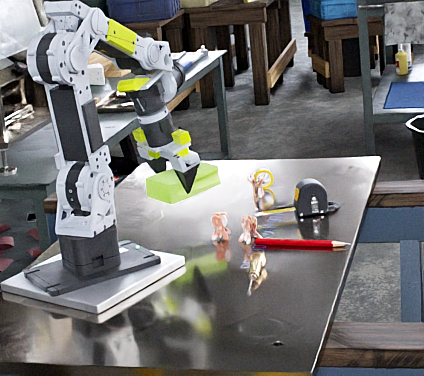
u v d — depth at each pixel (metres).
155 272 1.634
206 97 5.954
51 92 1.588
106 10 5.652
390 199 2.056
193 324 1.457
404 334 1.407
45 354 1.395
